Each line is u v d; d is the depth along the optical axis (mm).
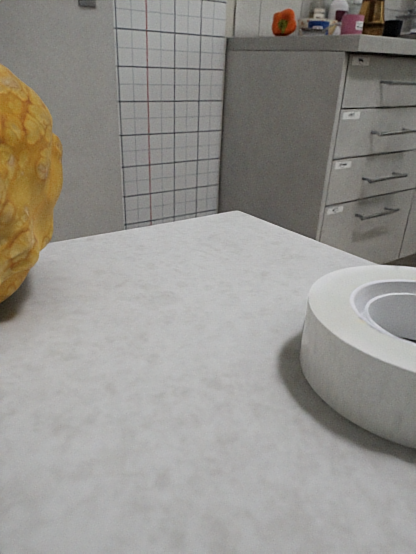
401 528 79
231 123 1662
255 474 88
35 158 126
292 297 155
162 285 160
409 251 1853
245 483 86
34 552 73
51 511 79
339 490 85
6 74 123
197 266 176
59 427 97
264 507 81
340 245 1560
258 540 76
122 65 1405
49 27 1104
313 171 1412
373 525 79
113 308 144
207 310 145
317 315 107
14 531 76
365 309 115
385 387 93
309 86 1354
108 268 171
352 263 185
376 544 76
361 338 99
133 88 1452
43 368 115
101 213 1362
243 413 103
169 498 82
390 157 1537
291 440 96
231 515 80
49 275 164
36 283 157
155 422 99
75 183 1282
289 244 202
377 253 1717
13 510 79
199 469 88
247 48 1516
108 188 1345
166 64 1487
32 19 1078
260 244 201
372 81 1345
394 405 93
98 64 1201
